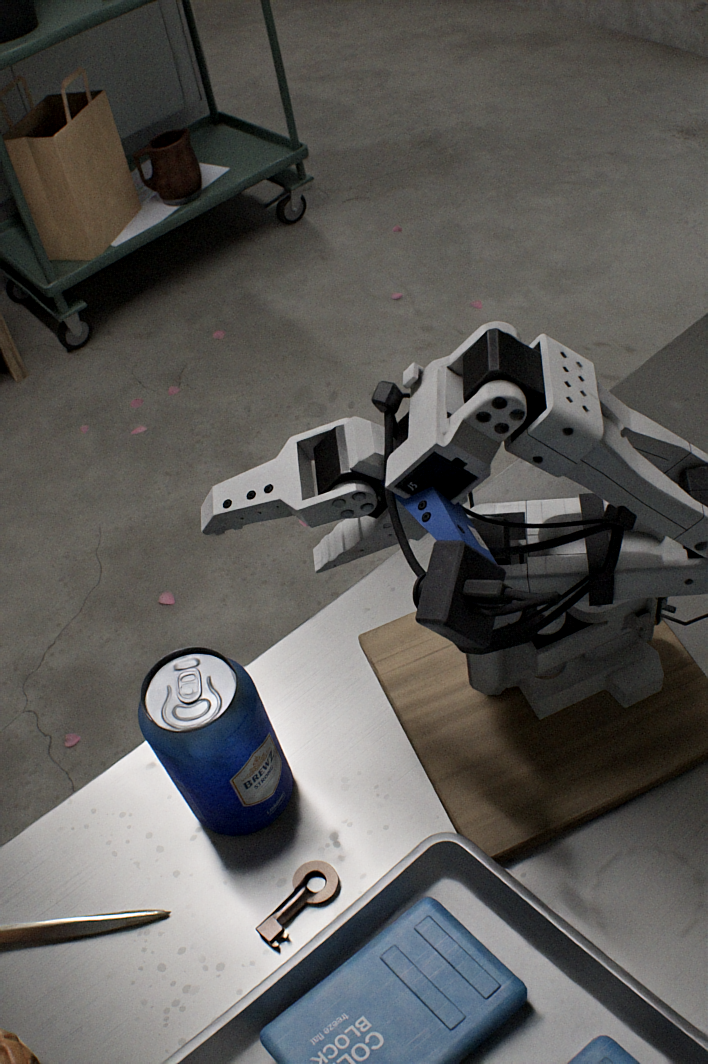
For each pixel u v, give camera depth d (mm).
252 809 555
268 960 526
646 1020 459
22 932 540
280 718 636
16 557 2045
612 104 3039
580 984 488
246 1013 486
